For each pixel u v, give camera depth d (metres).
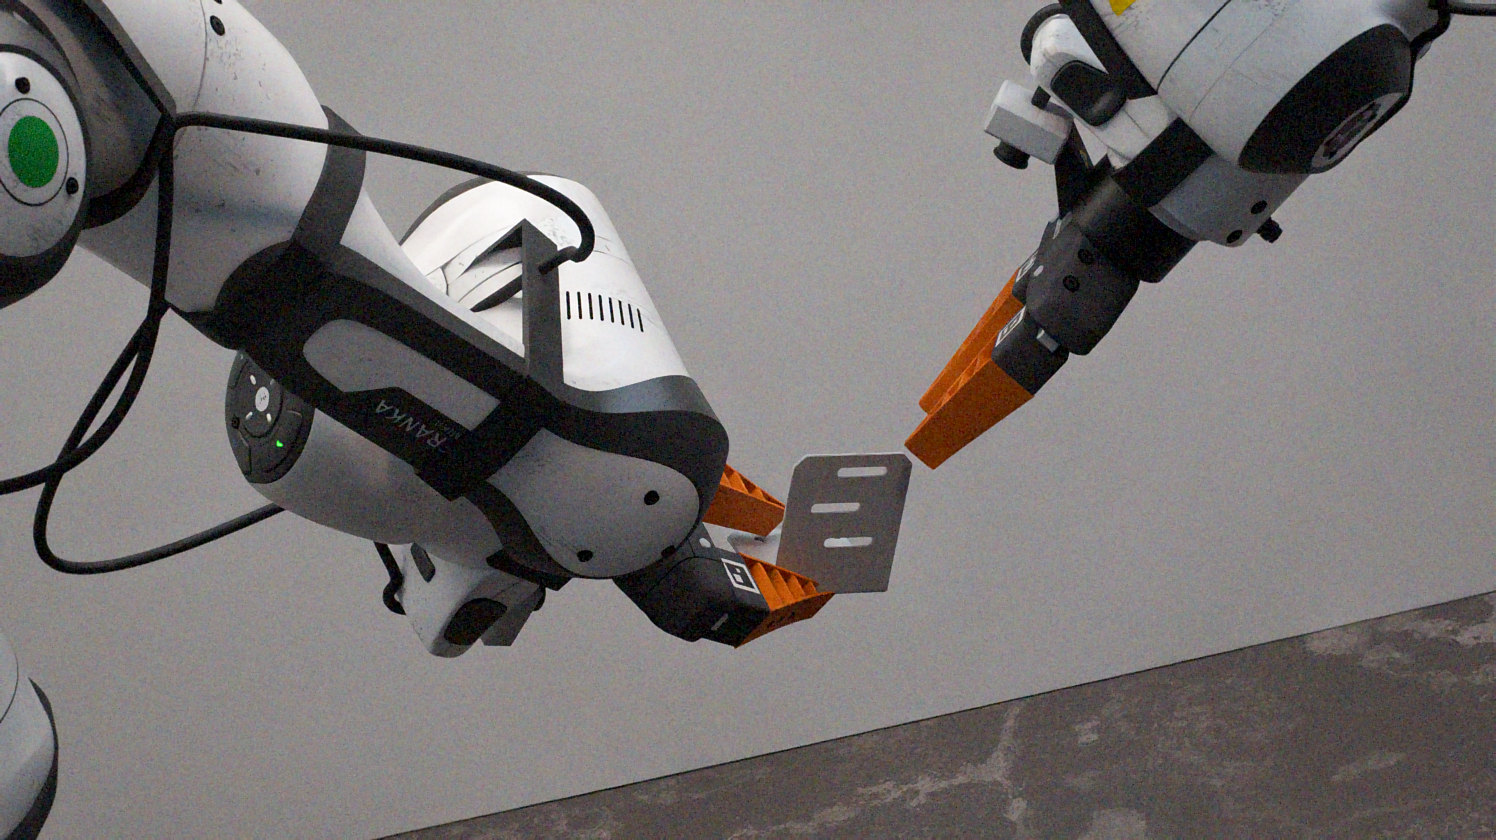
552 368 1.585
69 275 2.566
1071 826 2.401
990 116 1.818
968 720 2.604
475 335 1.555
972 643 2.608
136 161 1.465
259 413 1.685
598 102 2.515
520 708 2.637
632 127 2.519
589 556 1.632
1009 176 2.515
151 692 2.648
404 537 1.726
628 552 1.637
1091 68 1.785
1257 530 2.575
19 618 2.637
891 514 1.906
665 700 2.630
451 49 2.510
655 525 1.631
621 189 2.531
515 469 1.595
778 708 2.628
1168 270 1.836
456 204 1.683
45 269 1.343
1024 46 1.824
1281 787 2.375
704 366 2.562
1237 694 2.529
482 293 1.656
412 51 2.512
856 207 2.526
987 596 2.598
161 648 2.638
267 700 2.645
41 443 2.601
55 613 2.635
